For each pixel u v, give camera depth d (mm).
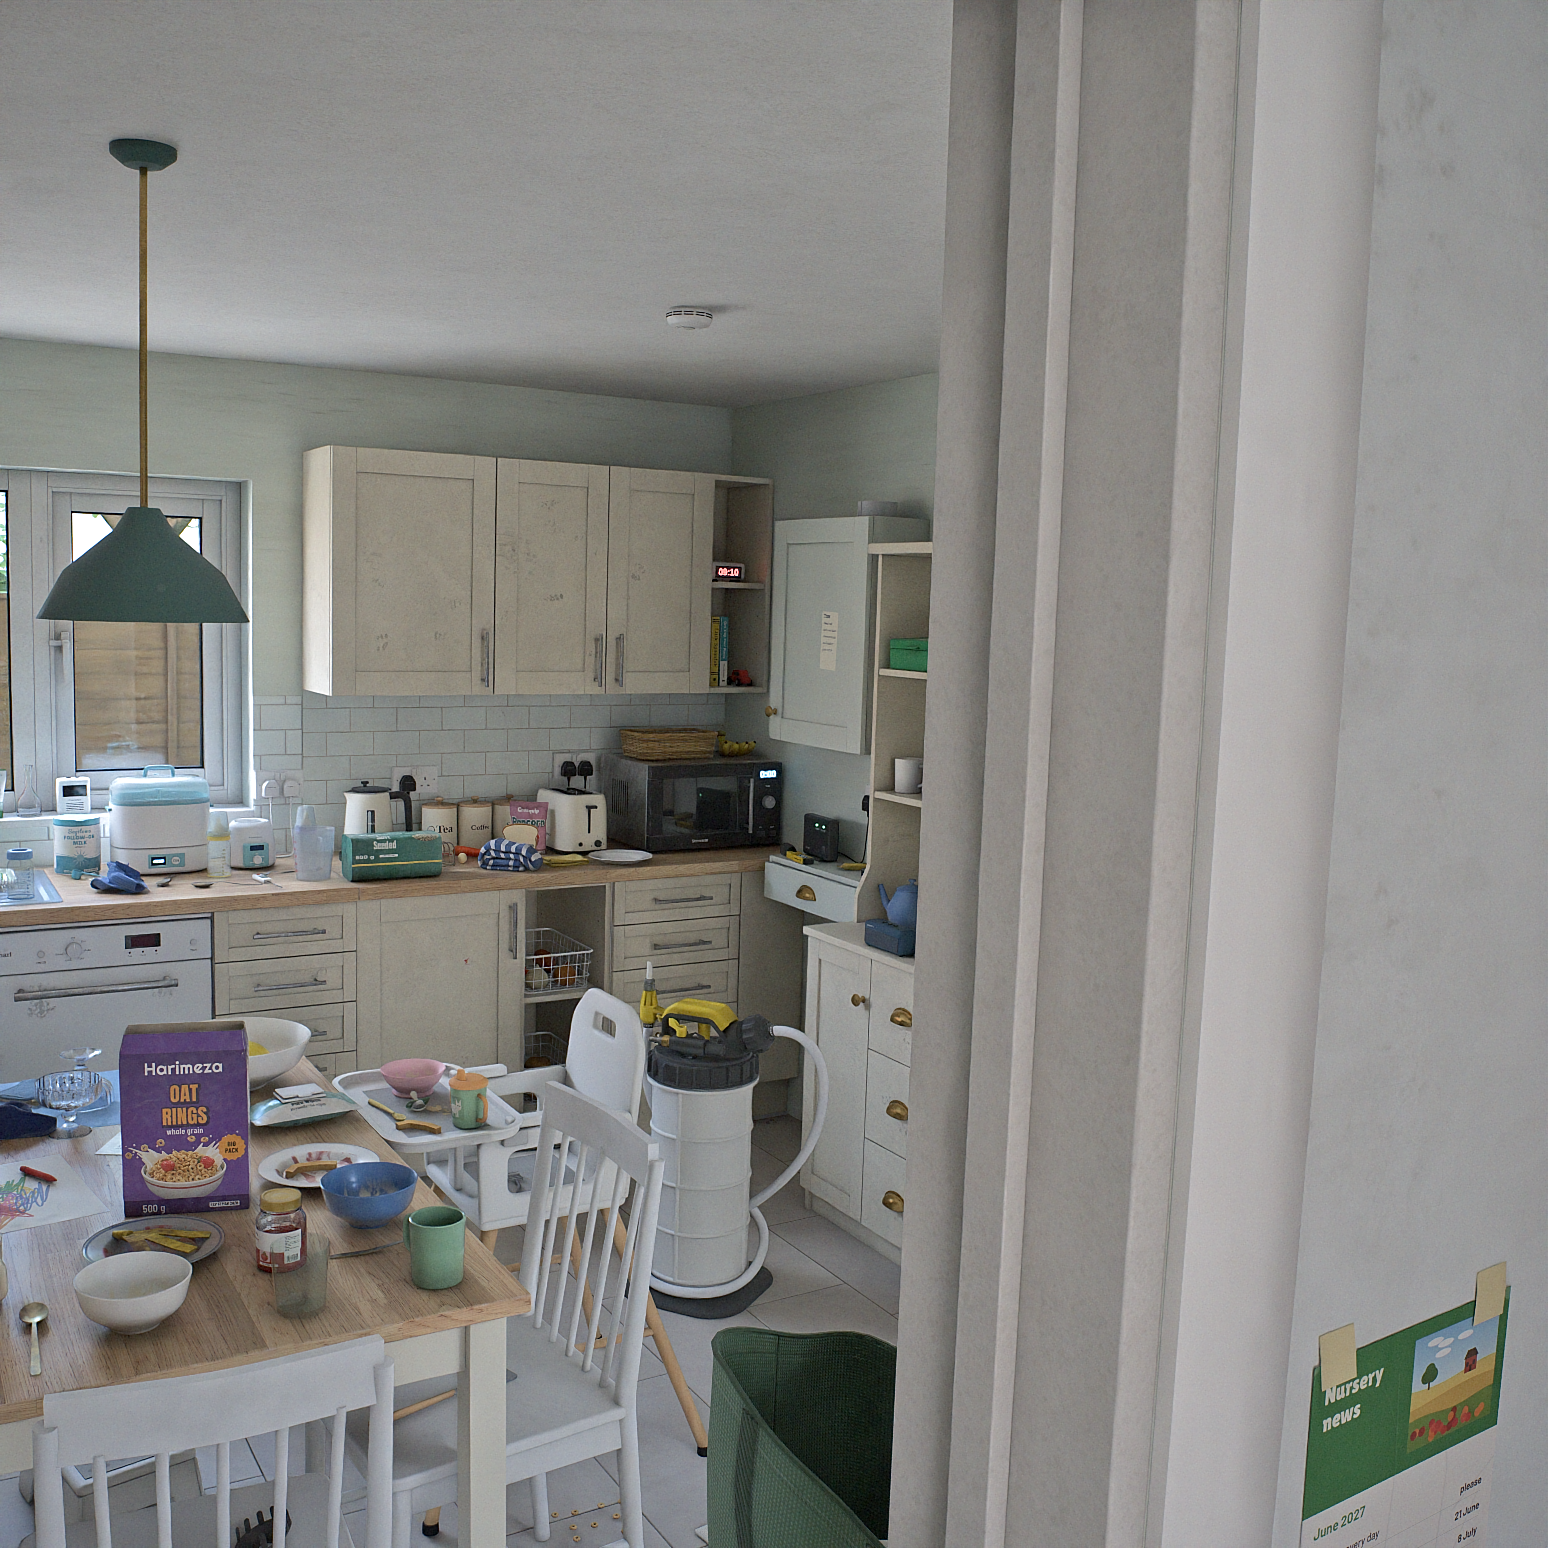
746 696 5344
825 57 1853
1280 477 575
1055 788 629
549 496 4702
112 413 4324
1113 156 587
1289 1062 615
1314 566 589
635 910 4738
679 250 2928
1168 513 570
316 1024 4237
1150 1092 596
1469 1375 737
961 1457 677
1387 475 628
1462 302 642
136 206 2670
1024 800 628
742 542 5289
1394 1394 706
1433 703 661
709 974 4904
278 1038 3120
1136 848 590
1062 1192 633
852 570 4394
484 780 5030
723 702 5465
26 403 4205
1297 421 575
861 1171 4097
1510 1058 724
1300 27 556
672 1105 3713
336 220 2751
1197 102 551
